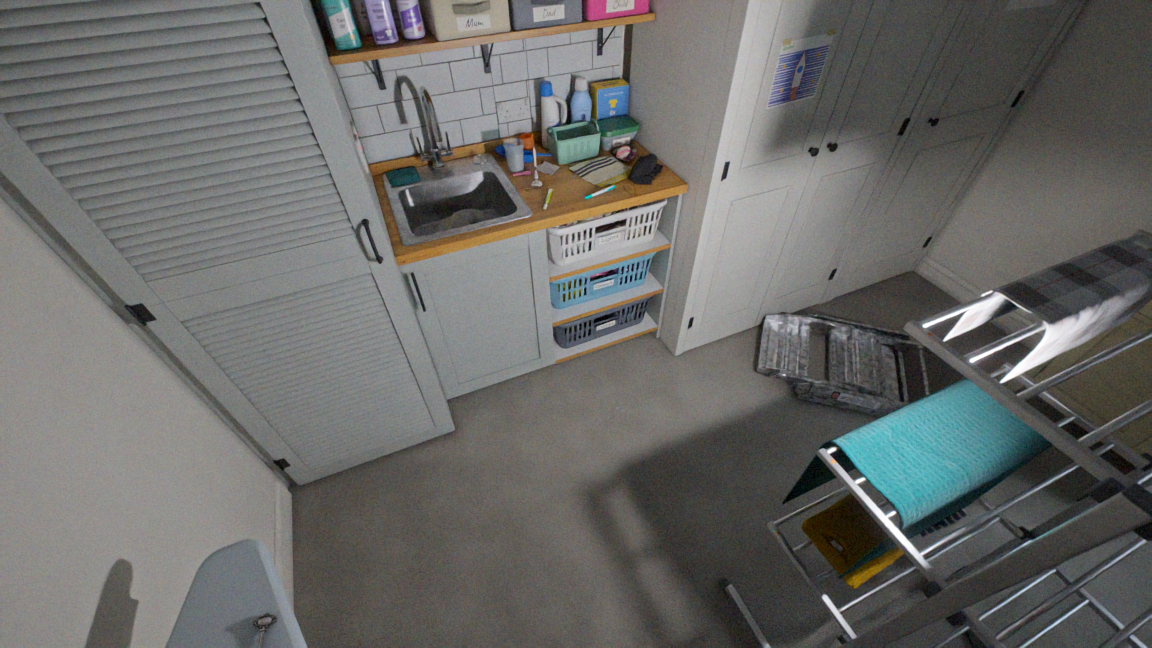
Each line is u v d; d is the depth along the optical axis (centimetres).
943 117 202.1
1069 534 59.8
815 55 154.5
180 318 129.3
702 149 171.8
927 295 271.9
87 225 106.9
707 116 163.8
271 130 109.9
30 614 78.8
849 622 159.9
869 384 220.5
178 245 117.4
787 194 194.4
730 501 189.6
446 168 197.3
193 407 146.5
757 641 153.9
